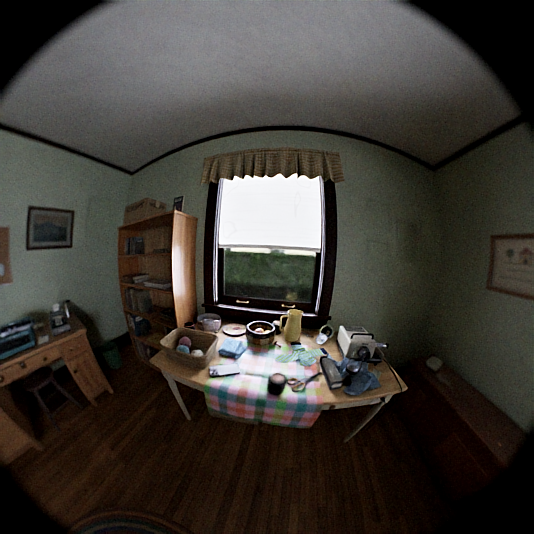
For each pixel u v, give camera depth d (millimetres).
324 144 803
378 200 801
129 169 1132
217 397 485
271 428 752
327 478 269
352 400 386
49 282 458
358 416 698
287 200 982
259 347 847
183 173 1087
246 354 771
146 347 1244
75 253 745
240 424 785
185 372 562
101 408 463
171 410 784
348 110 465
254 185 1008
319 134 786
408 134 378
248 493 232
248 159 882
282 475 350
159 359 603
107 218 1090
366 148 710
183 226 944
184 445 504
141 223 953
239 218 1076
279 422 446
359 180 809
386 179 734
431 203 619
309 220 976
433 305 767
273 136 874
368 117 447
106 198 987
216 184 1028
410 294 843
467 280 369
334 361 611
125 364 1112
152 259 1265
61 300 590
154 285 1000
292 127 805
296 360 715
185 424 690
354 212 876
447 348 475
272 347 850
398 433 364
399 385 353
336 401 403
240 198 1047
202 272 1195
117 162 889
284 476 341
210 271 1154
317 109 555
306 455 478
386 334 947
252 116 727
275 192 988
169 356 614
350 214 887
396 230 804
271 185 983
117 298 1392
